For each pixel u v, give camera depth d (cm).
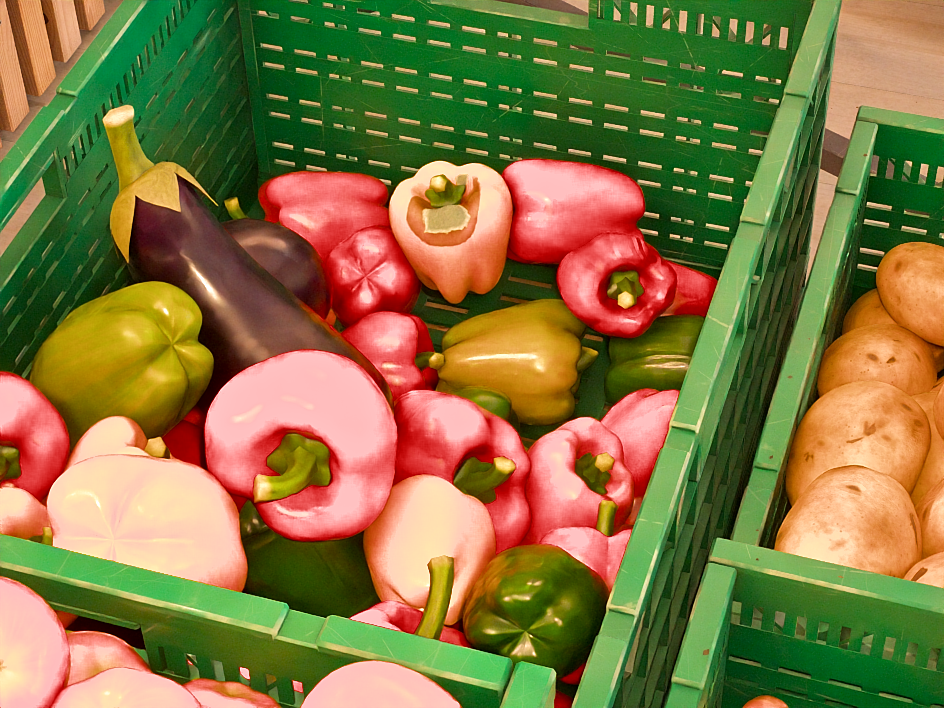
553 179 124.2
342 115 133.9
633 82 124.5
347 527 97.9
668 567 92.9
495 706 67.7
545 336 121.6
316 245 131.9
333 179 133.6
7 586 66.0
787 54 119.5
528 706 66.3
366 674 65.9
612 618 84.7
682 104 124.5
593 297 118.7
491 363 121.8
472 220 121.4
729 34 120.5
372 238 123.8
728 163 126.5
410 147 133.9
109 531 90.2
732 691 94.8
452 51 127.2
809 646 90.7
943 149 119.5
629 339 122.0
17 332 110.0
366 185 134.2
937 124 119.2
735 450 113.1
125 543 90.1
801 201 120.9
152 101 121.2
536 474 108.3
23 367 111.5
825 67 119.7
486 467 107.8
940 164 120.3
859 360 111.4
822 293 109.0
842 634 90.3
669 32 121.1
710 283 126.1
